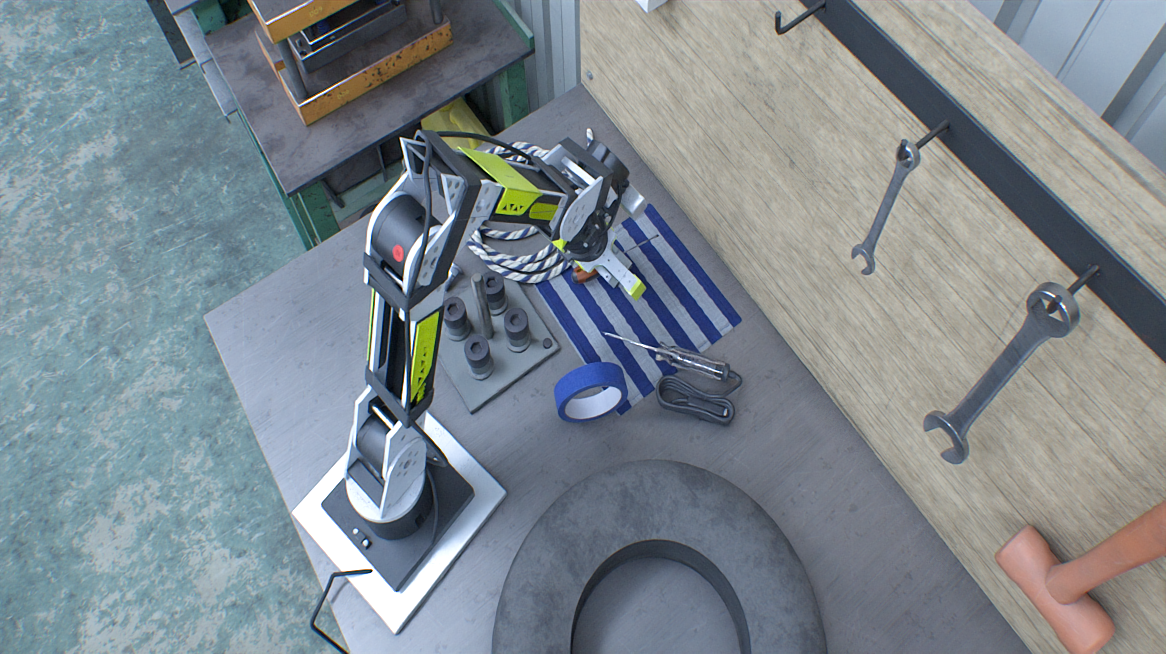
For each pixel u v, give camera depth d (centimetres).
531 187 83.9
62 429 199.8
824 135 86.8
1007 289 73.9
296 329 115.3
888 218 83.8
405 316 74.7
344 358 113.2
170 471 195.1
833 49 79.8
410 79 143.3
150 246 223.8
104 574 184.2
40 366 207.5
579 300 117.3
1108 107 71.1
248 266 221.0
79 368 207.2
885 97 76.5
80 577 183.9
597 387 111.3
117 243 224.3
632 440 107.9
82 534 188.3
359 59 139.3
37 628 179.0
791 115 90.3
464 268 119.9
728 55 95.7
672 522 94.4
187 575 184.2
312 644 177.6
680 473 96.4
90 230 226.2
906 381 93.7
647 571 100.3
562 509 94.5
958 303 80.4
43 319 213.6
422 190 78.4
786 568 91.4
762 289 113.6
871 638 96.8
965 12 65.5
